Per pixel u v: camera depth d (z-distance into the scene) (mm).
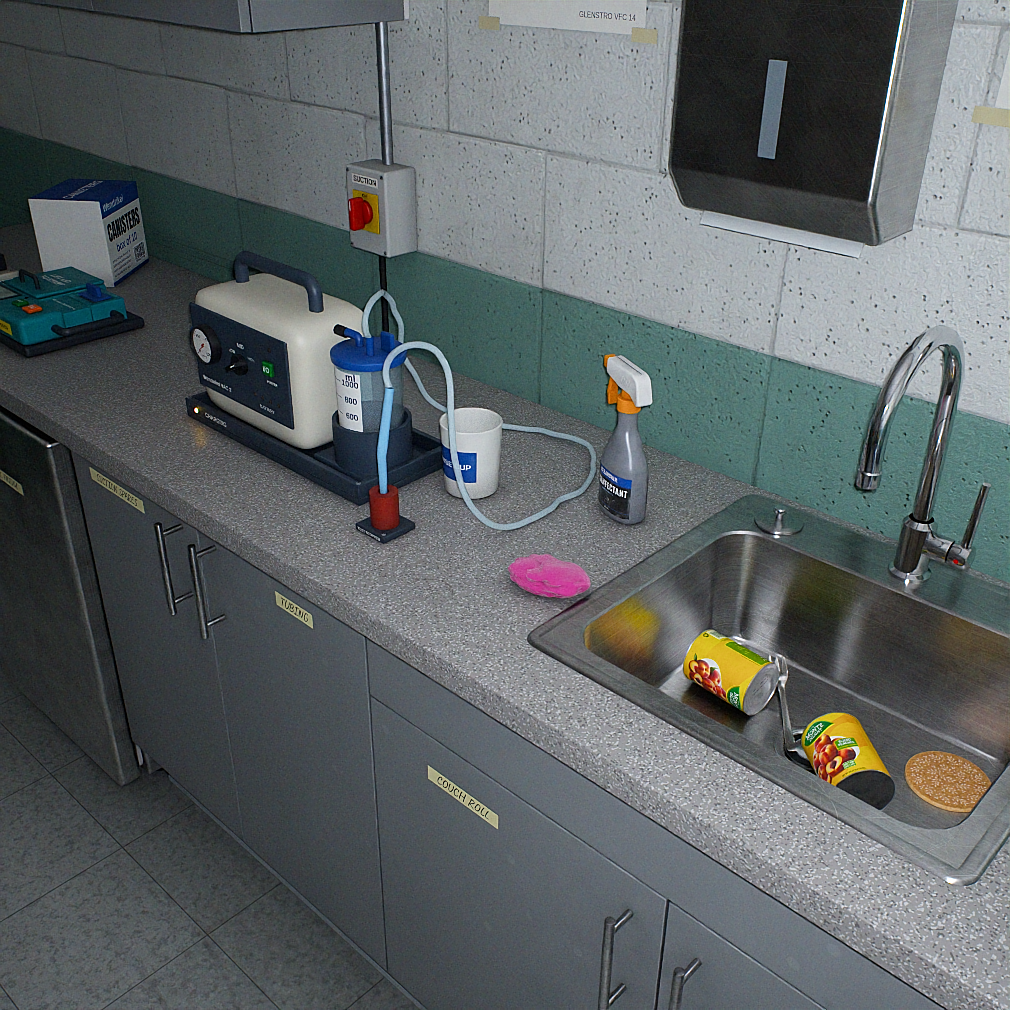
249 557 1486
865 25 1158
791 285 1475
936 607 1342
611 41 1537
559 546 1461
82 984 1904
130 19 2362
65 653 2197
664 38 1478
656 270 1623
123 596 1975
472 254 1884
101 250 2378
